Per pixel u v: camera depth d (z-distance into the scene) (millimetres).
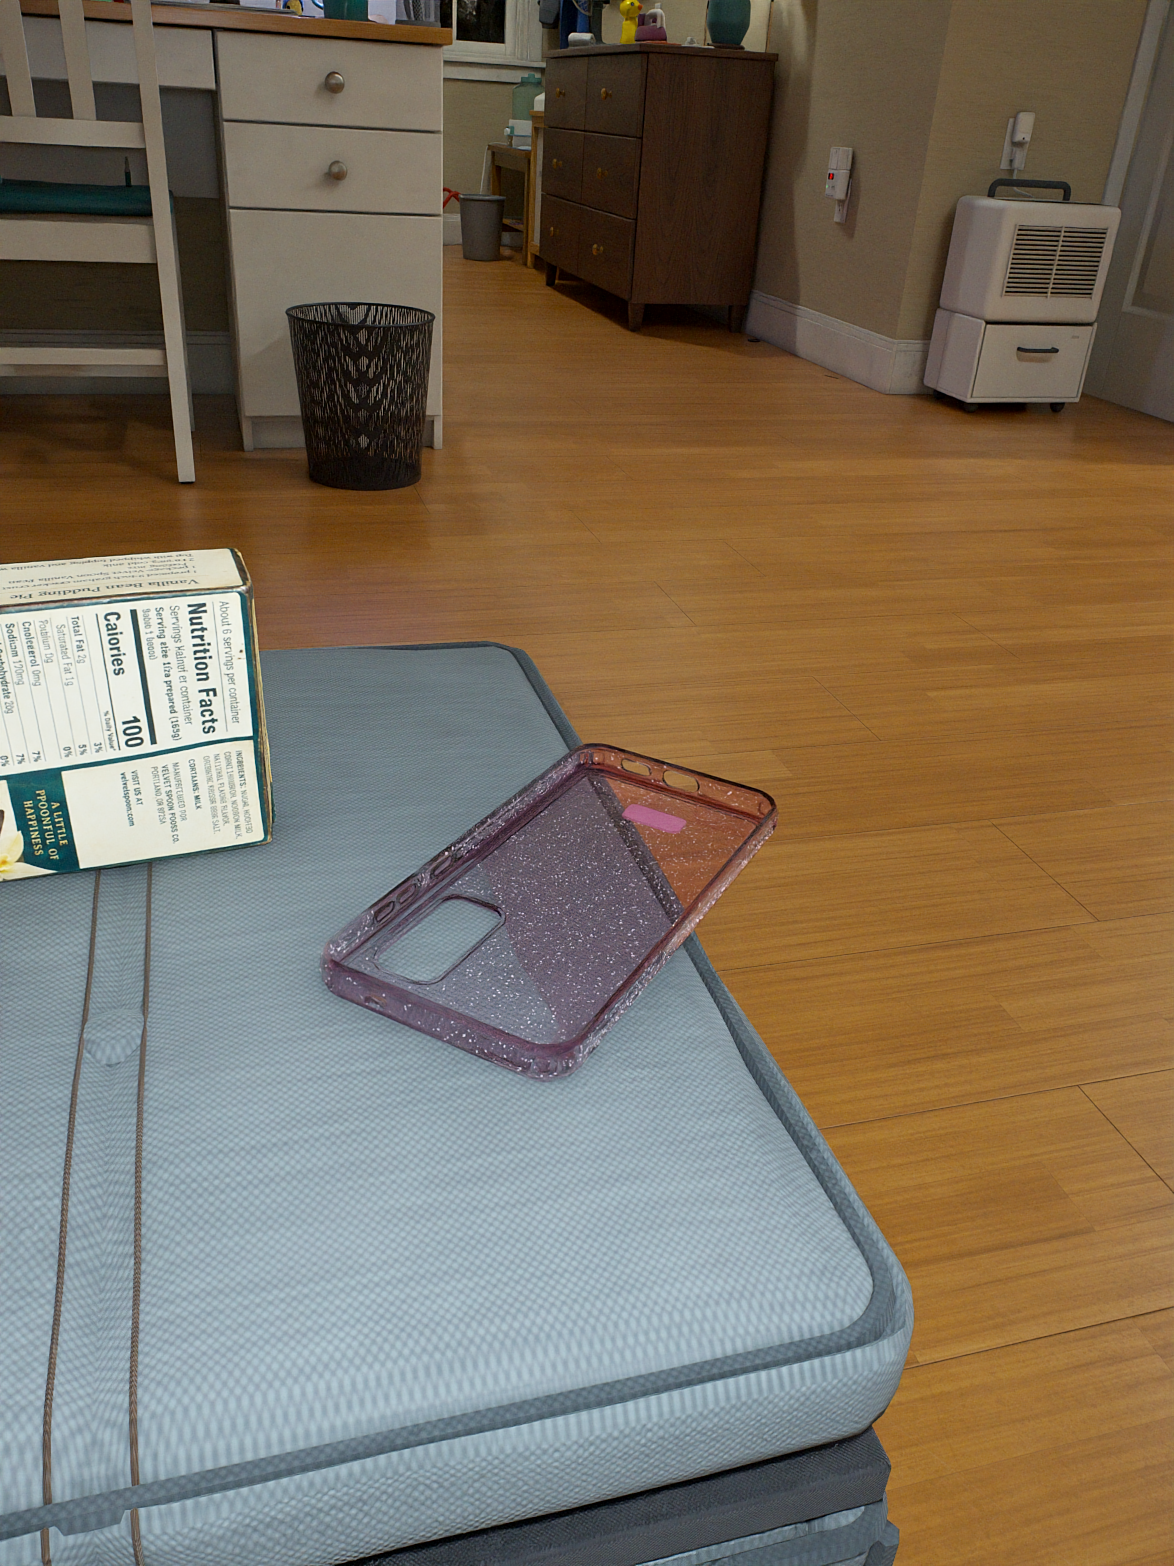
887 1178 861
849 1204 295
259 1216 271
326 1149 287
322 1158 285
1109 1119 926
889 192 3305
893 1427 696
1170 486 2654
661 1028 337
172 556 368
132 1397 234
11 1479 224
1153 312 3267
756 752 1429
